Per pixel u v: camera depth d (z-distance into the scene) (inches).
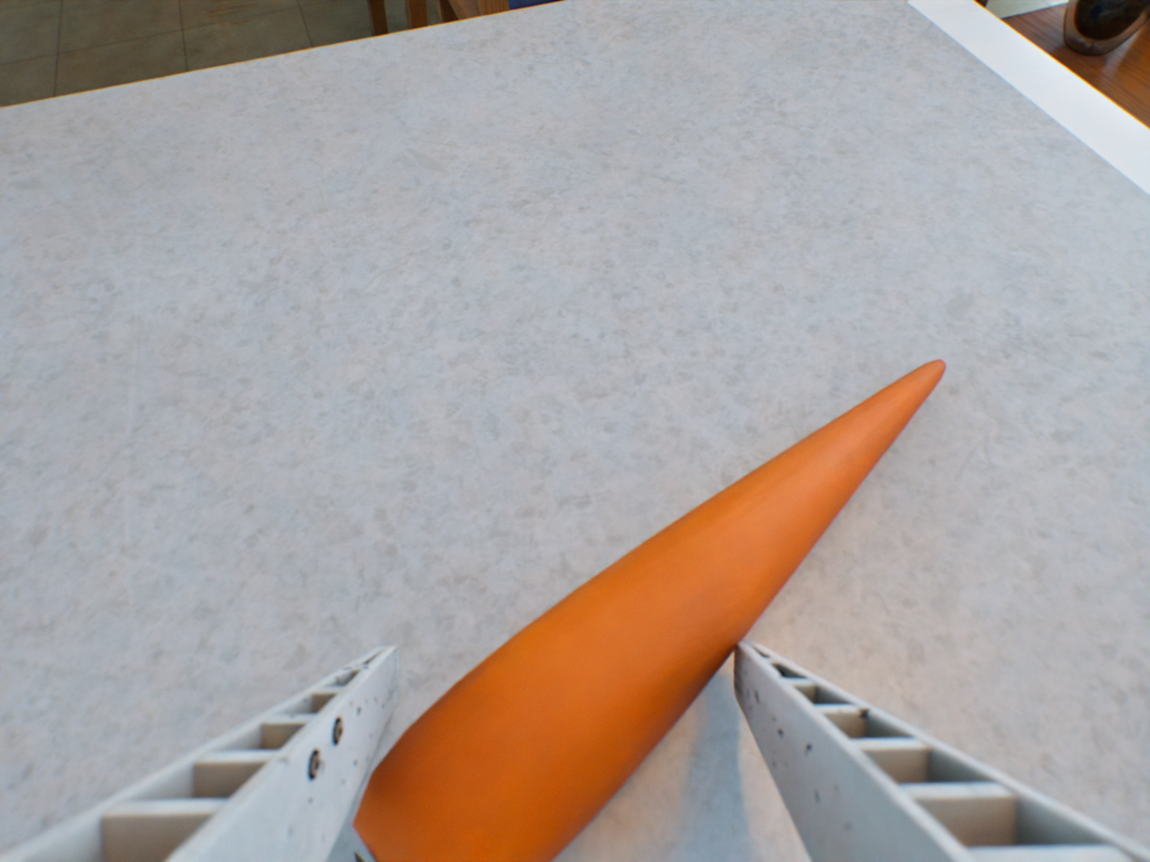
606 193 9.05
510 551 6.29
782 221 8.69
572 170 9.33
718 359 7.48
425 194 9.10
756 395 7.21
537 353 7.57
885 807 2.79
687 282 8.13
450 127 9.92
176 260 8.49
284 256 8.50
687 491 6.60
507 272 8.27
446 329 7.79
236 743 3.46
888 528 6.35
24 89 65.88
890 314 7.79
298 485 6.71
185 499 6.65
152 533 6.46
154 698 5.64
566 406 7.17
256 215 8.93
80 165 9.58
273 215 8.92
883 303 7.89
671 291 8.05
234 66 10.92
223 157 9.62
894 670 5.65
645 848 5.00
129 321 7.94
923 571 6.12
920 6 11.81
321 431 7.06
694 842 5.01
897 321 7.74
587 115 10.02
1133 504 6.44
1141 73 32.57
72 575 6.24
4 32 71.91
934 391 7.19
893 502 6.50
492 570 6.19
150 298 8.14
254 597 6.09
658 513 6.48
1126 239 8.40
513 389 7.31
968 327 7.67
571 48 11.04
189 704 5.61
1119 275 8.07
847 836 3.16
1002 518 6.39
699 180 9.16
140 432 7.09
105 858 2.70
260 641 5.88
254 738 3.59
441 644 5.84
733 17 11.48
